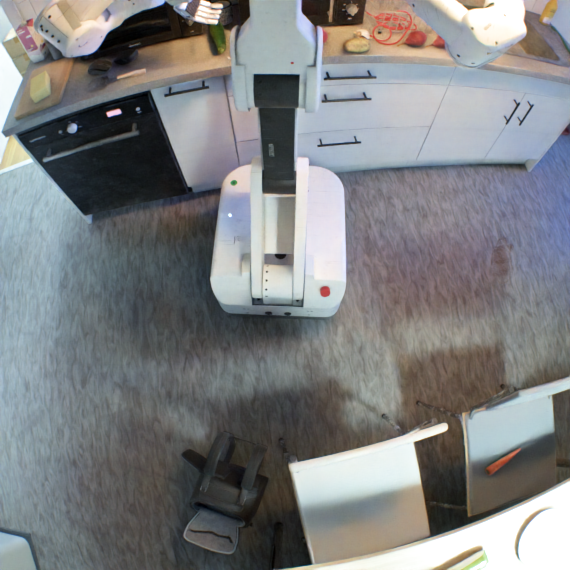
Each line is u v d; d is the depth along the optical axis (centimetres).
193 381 172.0
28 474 153.8
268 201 144.5
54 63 118.6
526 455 116.0
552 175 209.7
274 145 111.7
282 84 88.8
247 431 165.0
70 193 165.6
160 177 171.8
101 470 157.3
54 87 112.9
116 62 115.2
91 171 154.8
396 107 150.0
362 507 113.3
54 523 146.0
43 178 209.7
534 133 169.6
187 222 196.9
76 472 156.2
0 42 185.4
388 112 153.0
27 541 139.4
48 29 50.4
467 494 114.7
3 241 196.1
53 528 144.9
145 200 187.2
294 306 157.8
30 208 202.8
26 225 199.1
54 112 112.2
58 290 185.8
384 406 167.9
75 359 174.4
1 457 155.5
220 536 124.7
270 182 128.7
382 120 158.0
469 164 209.5
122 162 154.8
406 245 192.4
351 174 205.6
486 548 80.3
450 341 176.8
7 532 139.7
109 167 155.7
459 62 61.6
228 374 173.1
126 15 66.0
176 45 119.5
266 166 121.6
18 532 139.8
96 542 144.5
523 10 51.4
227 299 155.8
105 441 162.0
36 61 123.1
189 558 144.5
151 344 177.2
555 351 173.5
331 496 114.8
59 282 187.2
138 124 135.2
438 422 164.8
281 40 76.7
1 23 194.8
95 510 150.3
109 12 60.7
